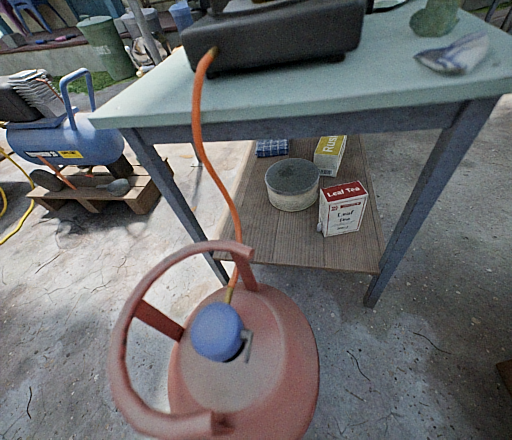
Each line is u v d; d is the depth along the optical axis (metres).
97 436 0.713
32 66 4.191
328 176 0.918
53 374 0.849
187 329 0.418
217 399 0.341
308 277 0.920
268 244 0.746
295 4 0.350
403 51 0.353
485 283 0.810
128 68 3.406
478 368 0.671
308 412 0.378
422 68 0.303
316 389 0.399
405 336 0.741
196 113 0.321
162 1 4.500
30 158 1.251
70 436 0.726
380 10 0.533
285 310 0.441
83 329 0.940
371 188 0.836
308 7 0.323
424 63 0.307
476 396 0.636
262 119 0.361
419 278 0.851
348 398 0.667
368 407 0.649
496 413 0.614
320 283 0.896
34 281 1.150
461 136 0.321
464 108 0.298
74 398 0.788
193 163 1.618
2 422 0.785
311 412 0.385
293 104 0.312
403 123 0.329
